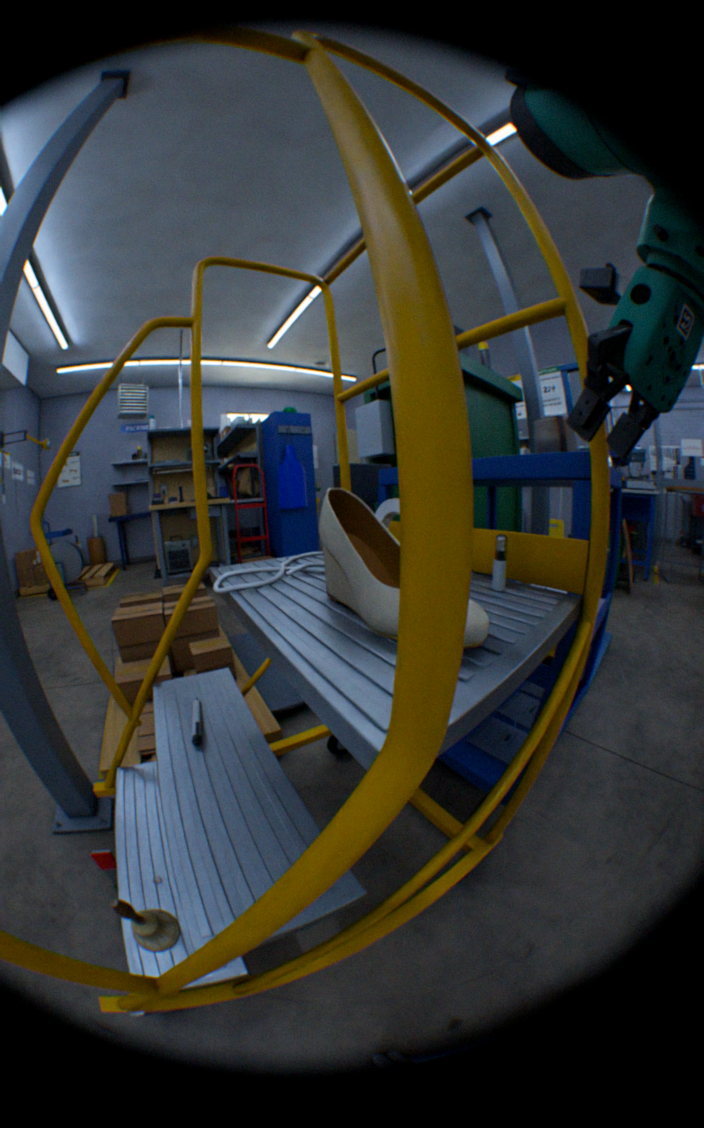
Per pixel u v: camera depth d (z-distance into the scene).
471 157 0.165
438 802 0.601
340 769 0.796
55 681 1.226
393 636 0.245
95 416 4.025
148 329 0.480
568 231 0.831
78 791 0.518
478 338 0.332
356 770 0.784
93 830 0.489
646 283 0.058
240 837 0.244
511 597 0.304
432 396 0.073
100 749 0.829
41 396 3.463
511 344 2.554
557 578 0.299
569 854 0.279
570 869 0.239
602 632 0.589
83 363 2.981
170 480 3.067
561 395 2.204
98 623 2.076
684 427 2.131
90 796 0.567
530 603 0.277
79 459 4.017
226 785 0.323
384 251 0.068
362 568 0.287
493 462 0.433
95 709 1.060
